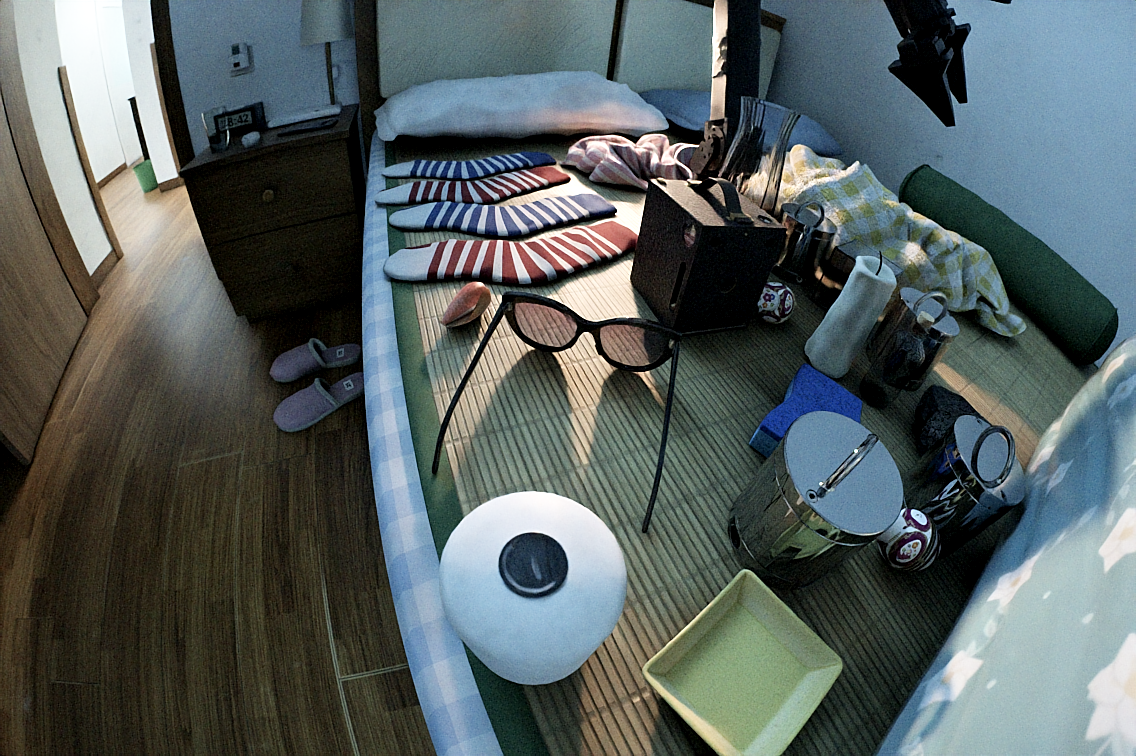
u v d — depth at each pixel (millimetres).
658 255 378
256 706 410
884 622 200
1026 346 513
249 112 810
